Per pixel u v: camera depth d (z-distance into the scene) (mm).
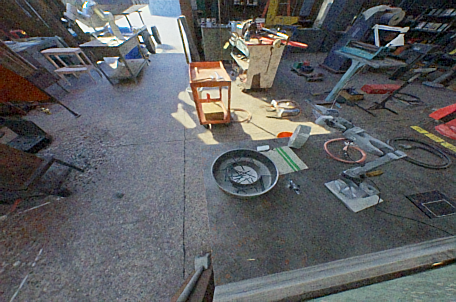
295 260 412
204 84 1407
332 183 574
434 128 867
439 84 3267
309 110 2455
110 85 3070
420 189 577
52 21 3165
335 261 407
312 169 640
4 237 1092
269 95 2835
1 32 2902
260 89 3027
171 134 1964
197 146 1807
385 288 277
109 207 1260
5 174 978
